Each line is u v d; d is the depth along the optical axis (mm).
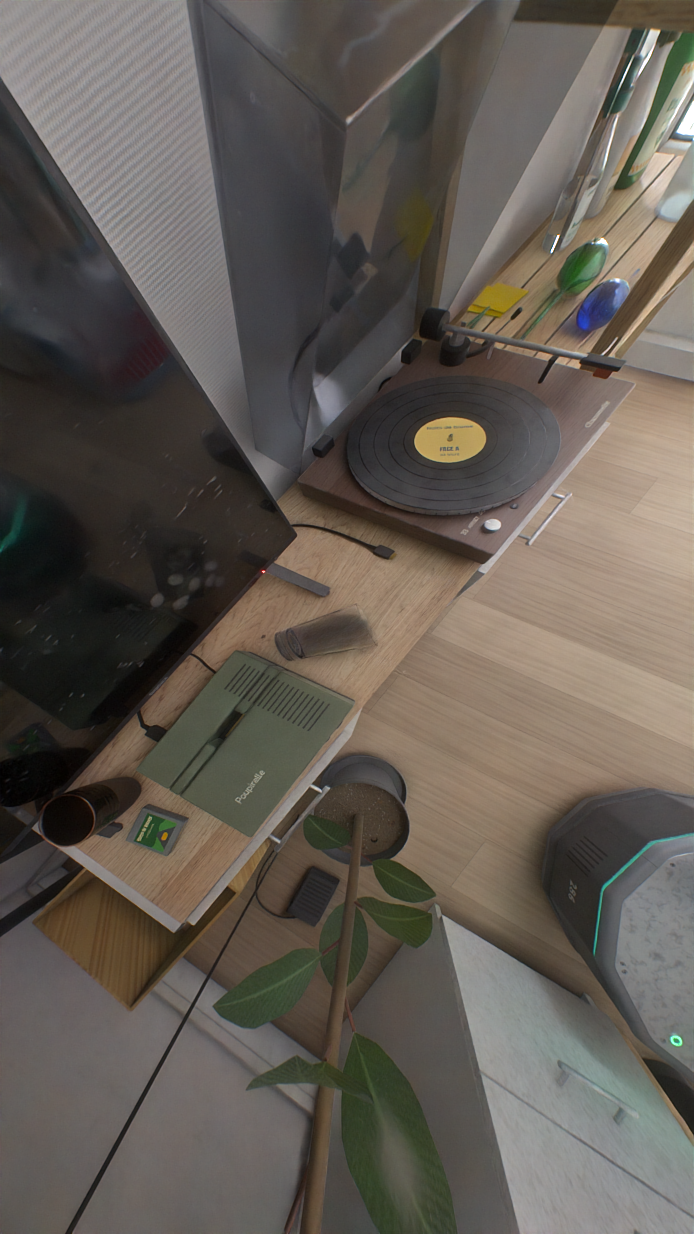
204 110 217
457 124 331
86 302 144
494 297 579
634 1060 603
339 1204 495
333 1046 275
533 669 888
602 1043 607
